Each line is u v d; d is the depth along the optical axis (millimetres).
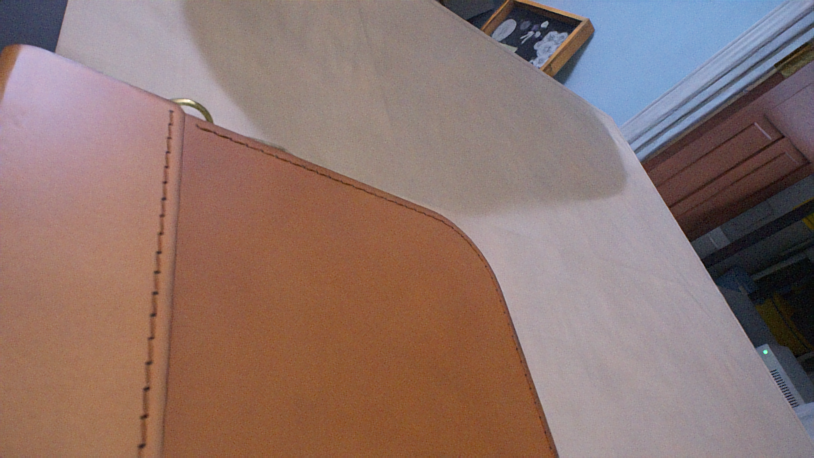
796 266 3454
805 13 1297
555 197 407
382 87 326
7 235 97
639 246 469
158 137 135
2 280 93
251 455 107
